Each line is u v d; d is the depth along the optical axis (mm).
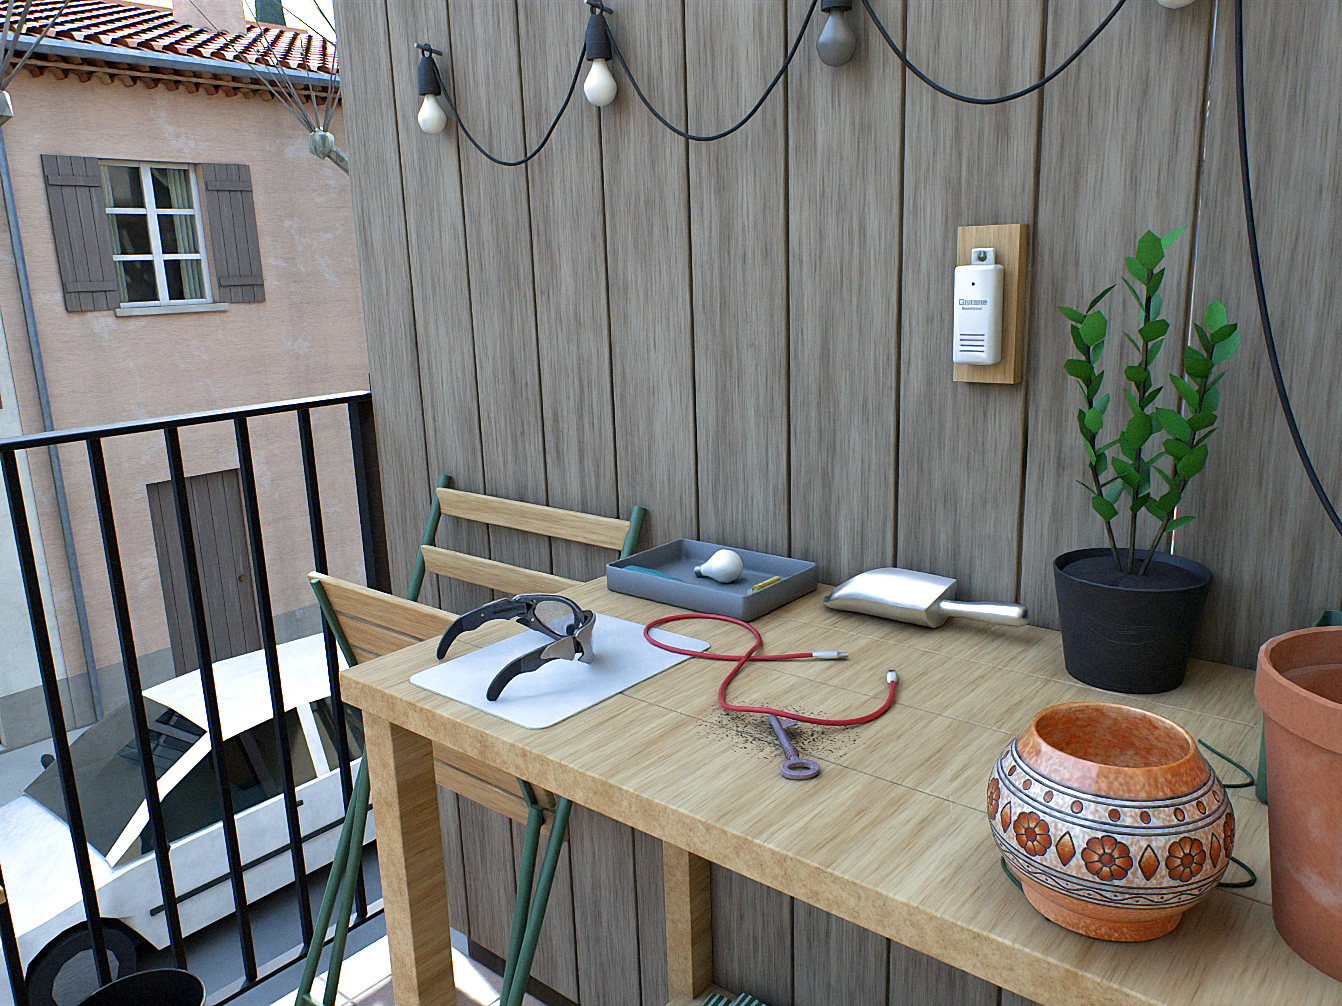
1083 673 871
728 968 1396
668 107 1176
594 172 1267
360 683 934
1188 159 847
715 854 681
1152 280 807
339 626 1403
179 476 1472
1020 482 996
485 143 1382
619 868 1503
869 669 919
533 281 1379
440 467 1590
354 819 1496
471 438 1527
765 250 1130
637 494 1329
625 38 1196
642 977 1519
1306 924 522
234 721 7094
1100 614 838
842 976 1267
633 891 1493
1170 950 540
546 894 1262
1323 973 519
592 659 934
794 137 1079
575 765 761
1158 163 862
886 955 1218
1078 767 532
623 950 1535
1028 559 1005
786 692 877
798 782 726
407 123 1478
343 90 1559
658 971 1492
